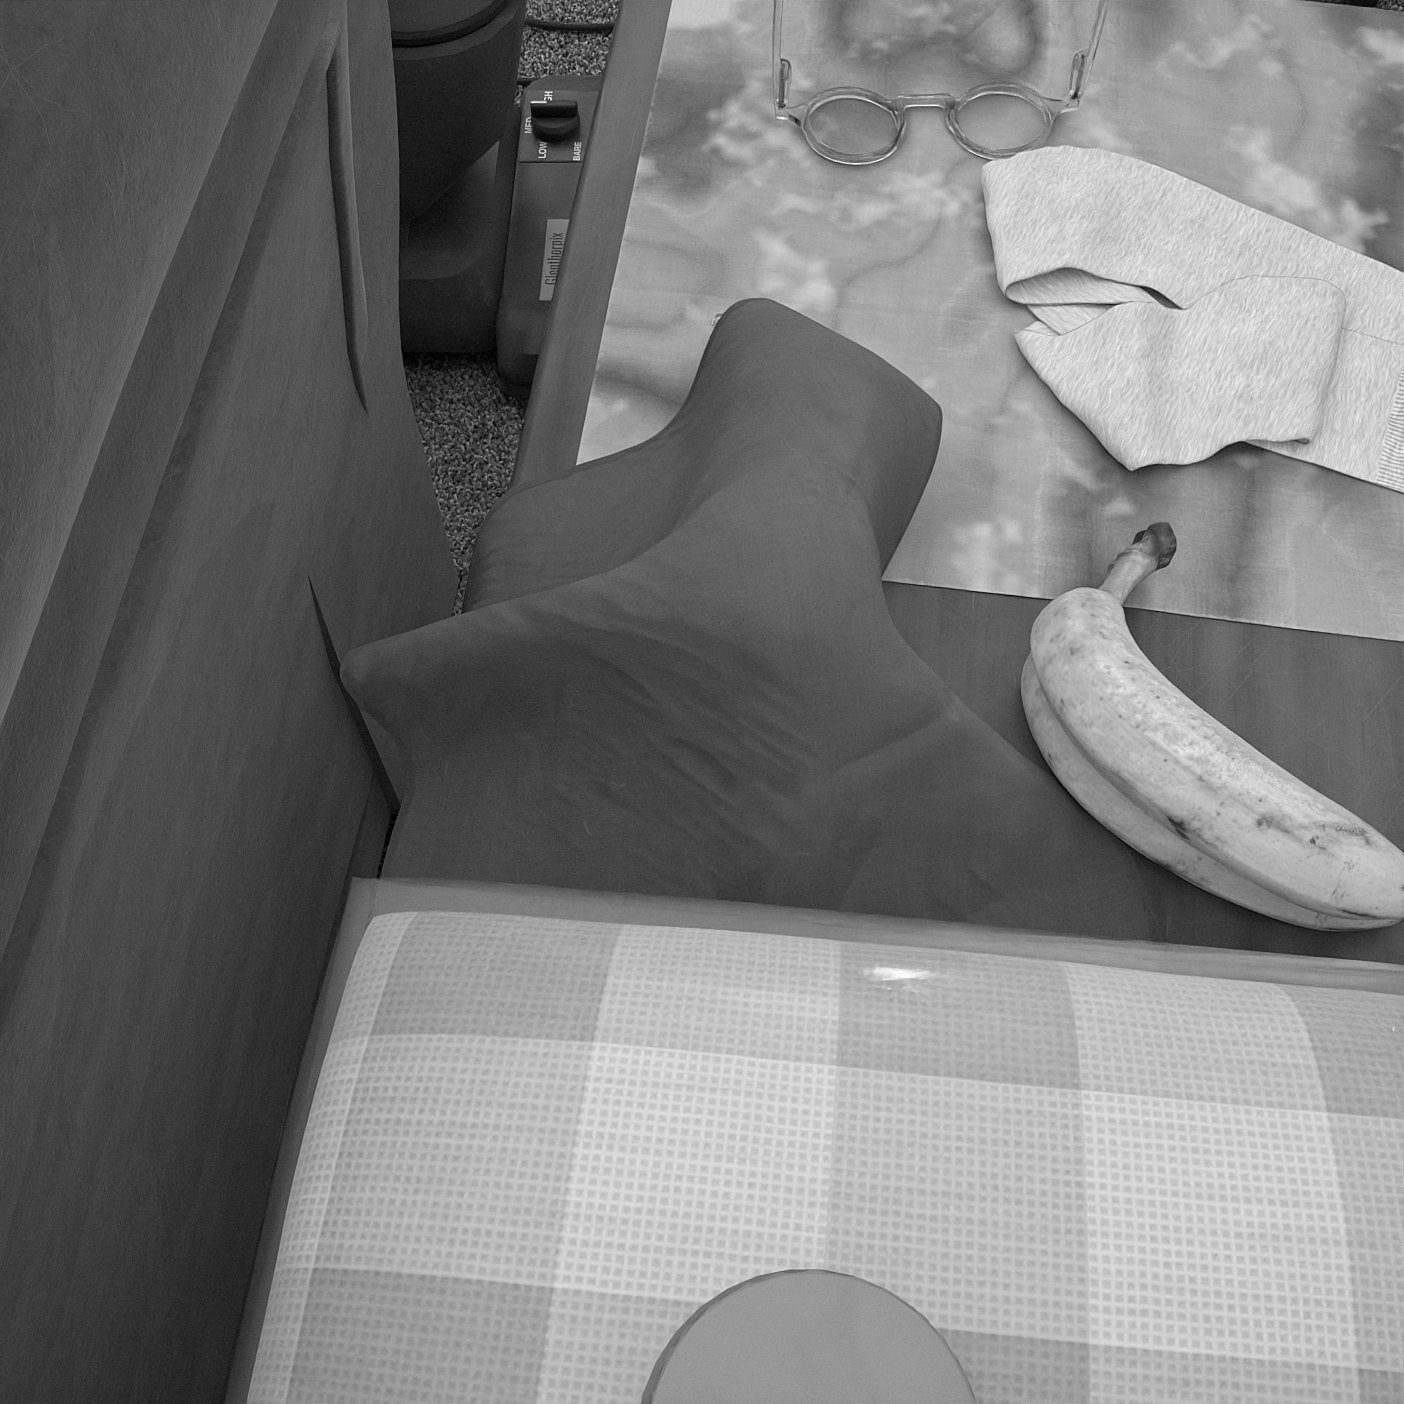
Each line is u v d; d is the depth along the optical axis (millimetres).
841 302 679
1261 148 723
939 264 690
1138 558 585
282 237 630
